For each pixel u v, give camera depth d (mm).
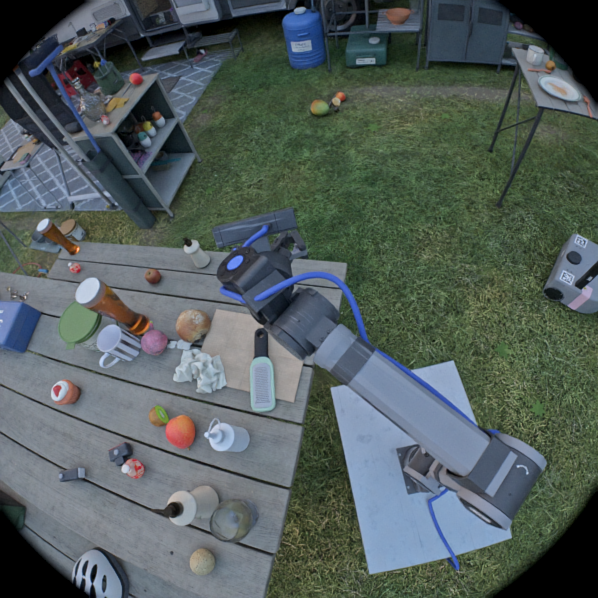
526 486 272
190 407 813
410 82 2495
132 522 701
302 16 2517
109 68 1737
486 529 574
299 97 2658
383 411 318
